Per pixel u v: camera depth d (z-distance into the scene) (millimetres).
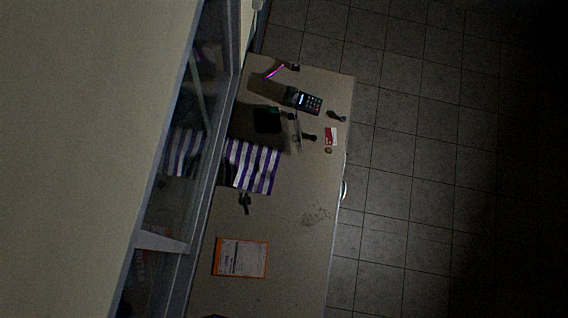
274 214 1586
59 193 328
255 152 1636
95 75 349
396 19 3086
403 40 3045
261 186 1601
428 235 2663
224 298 1476
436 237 2668
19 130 259
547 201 2863
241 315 1469
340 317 2440
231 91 1611
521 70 3133
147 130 532
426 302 2543
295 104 1678
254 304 1486
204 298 1466
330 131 1716
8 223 268
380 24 3052
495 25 3212
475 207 2768
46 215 315
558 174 2935
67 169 333
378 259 2570
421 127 2871
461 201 2764
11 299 291
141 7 424
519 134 2976
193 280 1477
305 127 1704
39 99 274
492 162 2881
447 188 2774
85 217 390
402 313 2503
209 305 1462
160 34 505
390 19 3078
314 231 1592
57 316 375
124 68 410
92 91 349
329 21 2991
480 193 2802
